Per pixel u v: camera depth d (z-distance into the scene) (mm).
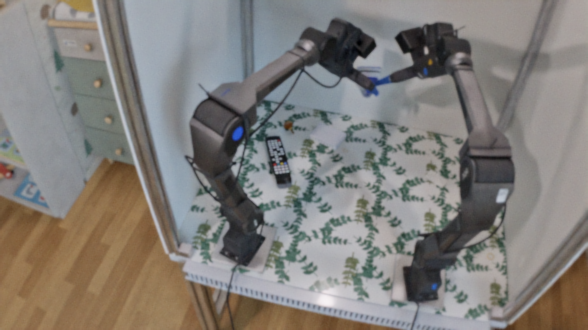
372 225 1093
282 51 1274
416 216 1117
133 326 1572
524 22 997
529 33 1014
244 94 709
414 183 1197
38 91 1551
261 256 1007
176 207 1014
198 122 702
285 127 1315
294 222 1093
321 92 1350
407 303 936
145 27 693
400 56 1187
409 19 1097
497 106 1212
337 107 1377
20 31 1349
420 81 1229
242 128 702
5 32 1272
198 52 952
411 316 922
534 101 1020
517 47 1056
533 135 999
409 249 1045
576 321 1591
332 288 967
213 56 1052
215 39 1038
